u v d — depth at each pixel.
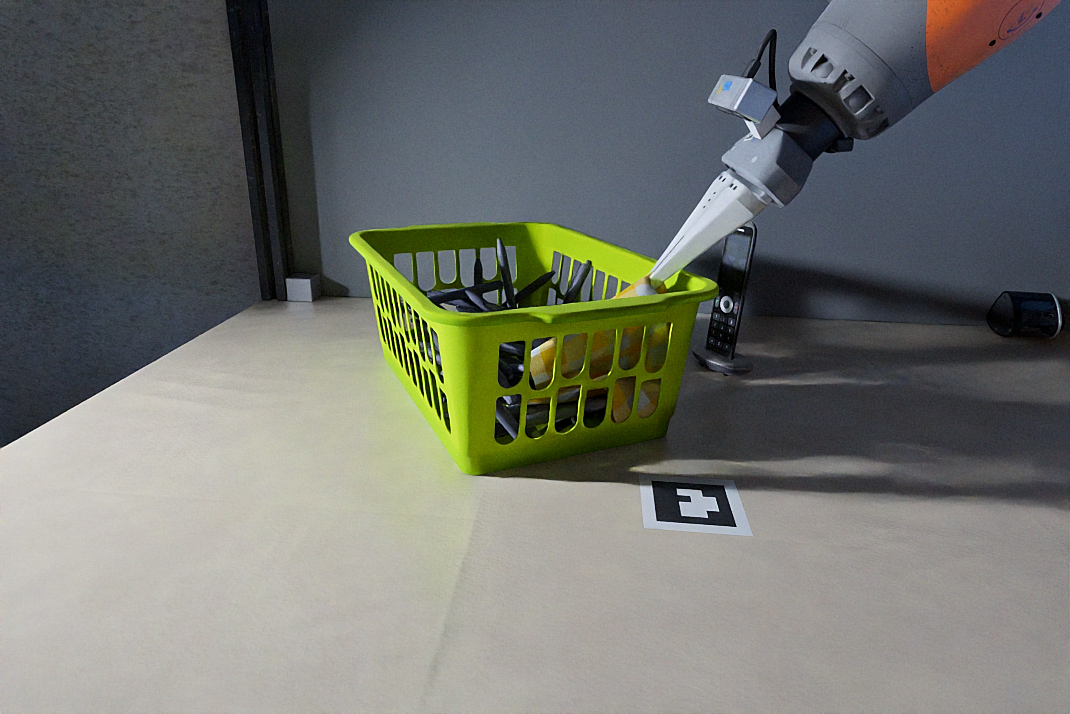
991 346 0.898
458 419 0.534
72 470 0.551
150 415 0.649
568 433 0.577
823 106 0.523
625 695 0.352
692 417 0.671
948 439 0.638
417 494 0.529
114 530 0.476
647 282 0.597
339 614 0.403
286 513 0.500
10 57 1.023
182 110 1.027
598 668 0.369
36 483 0.532
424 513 0.504
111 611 0.401
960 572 0.453
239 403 0.679
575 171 0.960
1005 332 0.929
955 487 0.556
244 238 1.087
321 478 0.548
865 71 0.495
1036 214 0.922
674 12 0.880
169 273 1.120
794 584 0.438
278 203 0.983
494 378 0.520
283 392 0.707
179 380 0.731
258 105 0.930
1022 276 0.952
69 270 1.134
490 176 0.973
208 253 1.102
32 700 0.341
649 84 0.912
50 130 1.055
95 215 1.097
